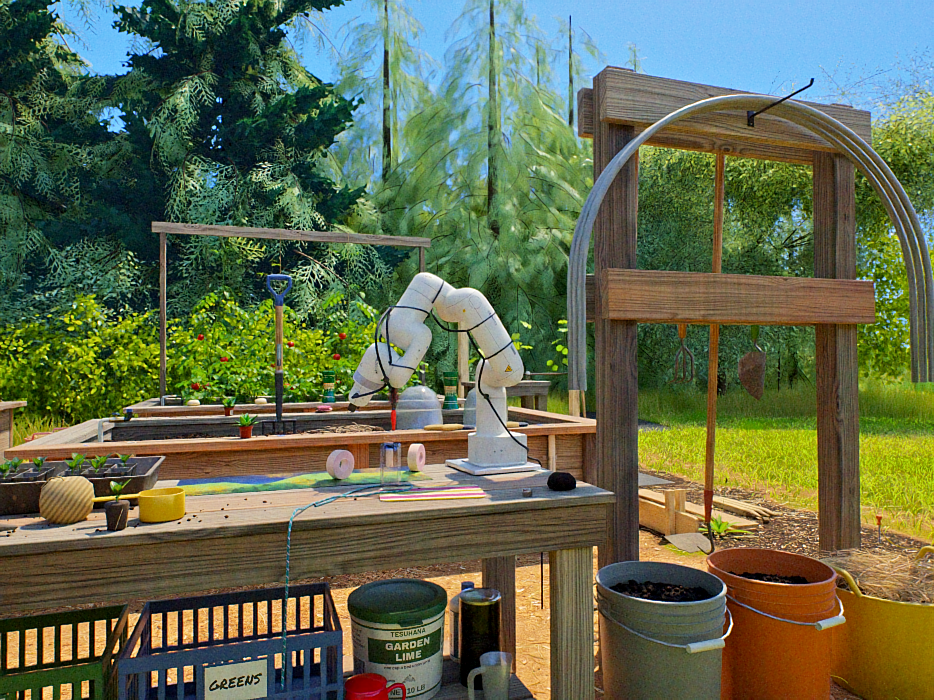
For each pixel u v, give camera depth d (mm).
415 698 1394
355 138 13262
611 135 1814
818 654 1534
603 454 1837
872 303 2076
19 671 1336
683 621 1409
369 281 11396
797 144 2000
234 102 11674
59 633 1363
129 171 12011
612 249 1808
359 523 1176
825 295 2011
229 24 11957
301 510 1212
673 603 1404
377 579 2641
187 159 11573
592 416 10497
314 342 9939
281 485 1457
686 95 1854
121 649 1332
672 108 1837
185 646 1442
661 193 11481
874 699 1664
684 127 1851
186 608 1444
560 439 3167
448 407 4232
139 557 1063
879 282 12611
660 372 11875
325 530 1162
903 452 6068
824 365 2123
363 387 1538
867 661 1664
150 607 1421
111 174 11889
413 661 1388
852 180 2111
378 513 1188
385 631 1376
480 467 1608
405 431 2889
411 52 14221
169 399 5798
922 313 2058
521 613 2273
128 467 1362
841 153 2089
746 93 1925
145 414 4644
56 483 1116
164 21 11028
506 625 1747
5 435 5314
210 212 10129
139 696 1151
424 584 1557
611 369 1800
